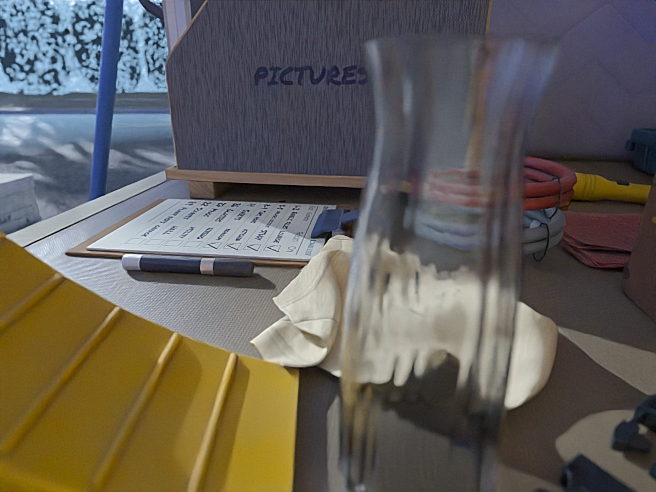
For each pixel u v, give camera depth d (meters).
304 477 0.220
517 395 0.264
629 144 0.965
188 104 0.655
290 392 0.263
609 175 0.901
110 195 0.722
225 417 0.230
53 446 0.177
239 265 0.429
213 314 0.369
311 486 0.215
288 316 0.344
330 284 0.378
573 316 0.370
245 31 0.605
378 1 0.567
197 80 0.640
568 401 0.273
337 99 0.620
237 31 0.607
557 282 0.431
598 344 0.331
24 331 0.212
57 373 0.206
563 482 0.216
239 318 0.363
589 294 0.407
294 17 0.589
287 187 0.787
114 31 1.093
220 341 0.332
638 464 0.229
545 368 0.281
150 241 0.510
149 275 0.440
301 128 0.643
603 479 0.206
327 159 0.655
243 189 0.771
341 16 0.580
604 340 0.336
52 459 0.173
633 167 0.983
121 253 0.483
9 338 0.204
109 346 0.237
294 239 0.519
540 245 0.455
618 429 0.238
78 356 0.217
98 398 0.206
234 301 0.391
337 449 0.237
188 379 0.244
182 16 0.862
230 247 0.494
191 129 0.669
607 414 0.263
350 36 0.587
